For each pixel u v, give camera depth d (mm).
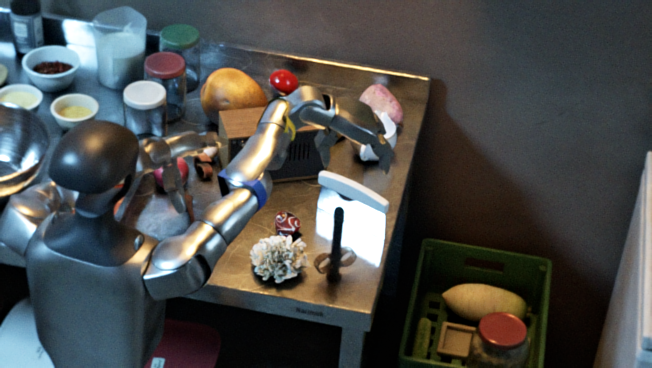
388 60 2869
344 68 2859
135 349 2108
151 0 2901
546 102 2851
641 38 2713
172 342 2967
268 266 2366
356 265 2436
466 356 2975
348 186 2473
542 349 2804
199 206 2543
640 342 2373
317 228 2512
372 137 2228
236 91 2672
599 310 3168
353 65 2856
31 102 2717
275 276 2374
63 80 2781
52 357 2185
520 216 3048
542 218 3039
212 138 2409
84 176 1921
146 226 2487
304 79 2897
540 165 2952
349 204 2506
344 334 2396
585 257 3081
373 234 2507
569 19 2721
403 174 2661
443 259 3089
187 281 2040
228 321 3256
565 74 2800
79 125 1971
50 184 2261
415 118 2818
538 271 3049
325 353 3190
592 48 2750
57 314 2105
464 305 3039
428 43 2823
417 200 3081
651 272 2487
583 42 2746
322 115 2190
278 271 2368
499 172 2986
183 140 2336
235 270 2405
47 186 2221
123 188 2035
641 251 2598
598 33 2727
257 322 3260
